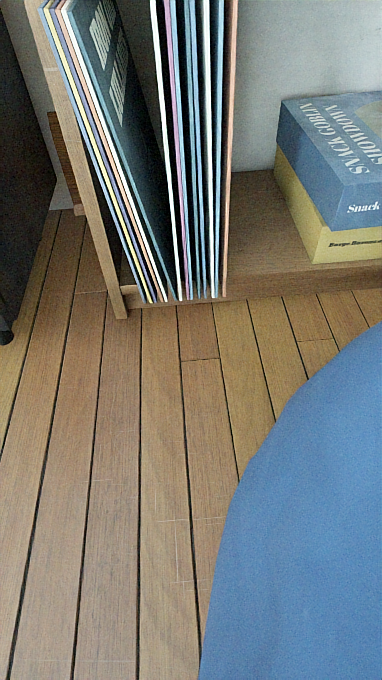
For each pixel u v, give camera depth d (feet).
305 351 1.771
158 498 1.384
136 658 1.107
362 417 0.439
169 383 1.693
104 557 1.272
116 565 1.256
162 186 1.987
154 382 1.700
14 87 1.750
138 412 1.609
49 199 2.111
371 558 0.356
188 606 1.177
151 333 1.881
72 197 2.502
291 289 1.964
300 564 0.401
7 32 1.722
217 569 0.664
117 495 1.397
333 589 0.355
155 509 1.361
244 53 2.003
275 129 2.315
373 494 0.385
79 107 1.069
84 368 1.765
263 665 0.394
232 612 0.539
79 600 1.207
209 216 1.382
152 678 1.076
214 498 1.376
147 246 1.457
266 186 2.275
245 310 1.951
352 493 0.401
